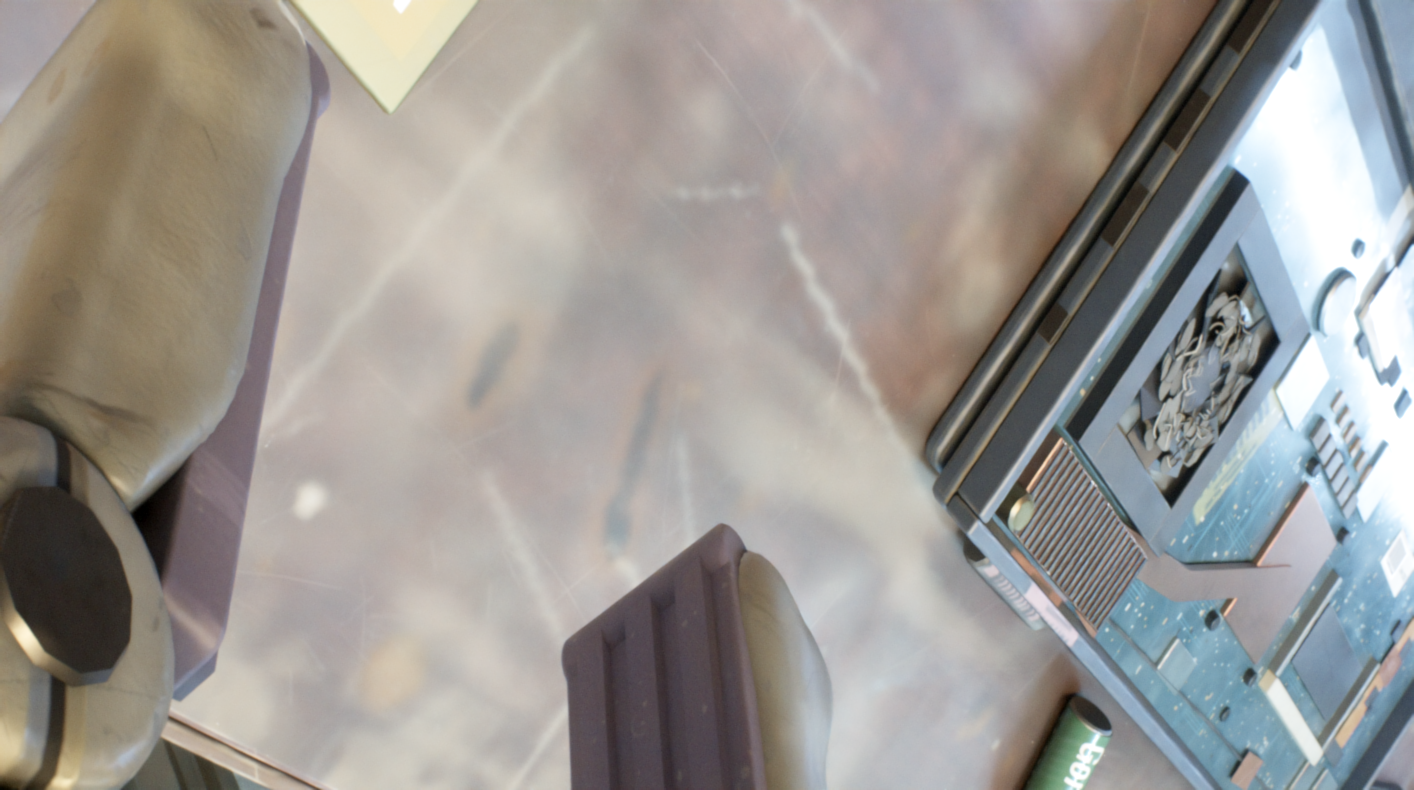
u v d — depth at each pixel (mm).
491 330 268
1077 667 441
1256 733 505
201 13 77
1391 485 483
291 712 280
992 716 425
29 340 61
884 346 330
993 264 338
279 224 78
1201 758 486
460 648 298
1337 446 446
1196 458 385
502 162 254
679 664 107
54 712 52
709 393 306
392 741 298
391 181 244
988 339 349
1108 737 437
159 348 65
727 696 102
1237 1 340
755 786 98
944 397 349
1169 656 436
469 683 303
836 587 357
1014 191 332
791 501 335
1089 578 381
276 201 78
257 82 78
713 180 282
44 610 52
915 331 333
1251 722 498
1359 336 423
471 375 270
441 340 263
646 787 102
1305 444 432
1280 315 380
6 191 75
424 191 248
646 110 266
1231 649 463
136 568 58
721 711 102
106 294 64
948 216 323
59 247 64
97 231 66
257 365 72
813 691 108
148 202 69
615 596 316
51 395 59
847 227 307
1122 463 366
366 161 240
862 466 343
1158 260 334
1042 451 348
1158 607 421
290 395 250
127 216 68
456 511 282
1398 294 422
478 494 283
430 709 300
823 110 290
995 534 360
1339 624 502
